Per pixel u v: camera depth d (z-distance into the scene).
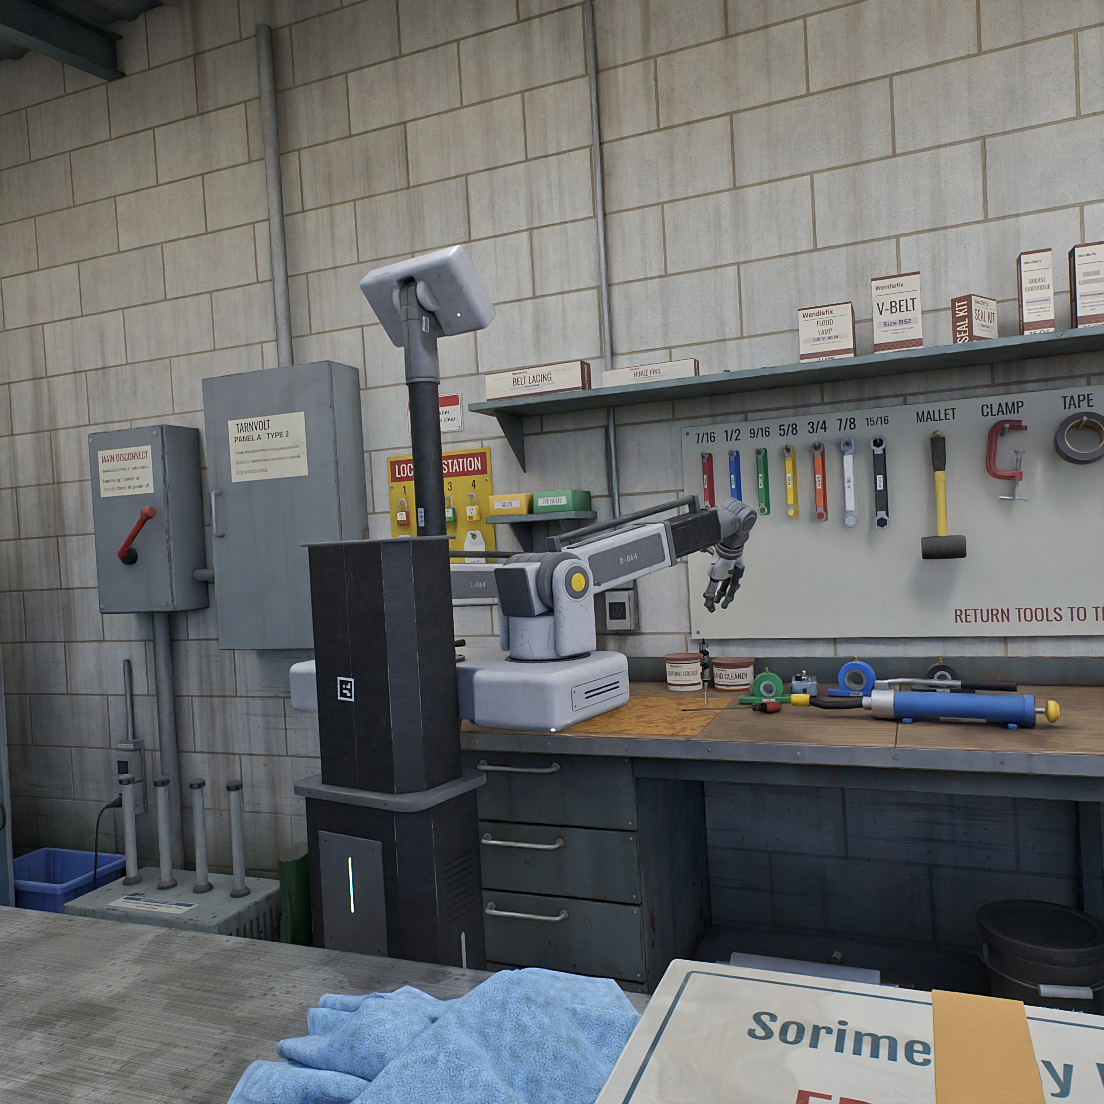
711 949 2.392
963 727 1.829
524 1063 0.679
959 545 2.202
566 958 2.030
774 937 2.442
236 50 3.086
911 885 2.372
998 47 2.230
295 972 0.928
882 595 2.358
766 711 2.061
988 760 1.654
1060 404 2.192
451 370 2.824
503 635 1.599
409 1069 0.656
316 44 2.965
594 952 2.004
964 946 2.330
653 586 2.603
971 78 2.254
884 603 2.357
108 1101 0.729
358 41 2.906
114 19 3.306
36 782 3.573
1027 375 2.229
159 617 3.199
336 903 1.420
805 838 2.469
